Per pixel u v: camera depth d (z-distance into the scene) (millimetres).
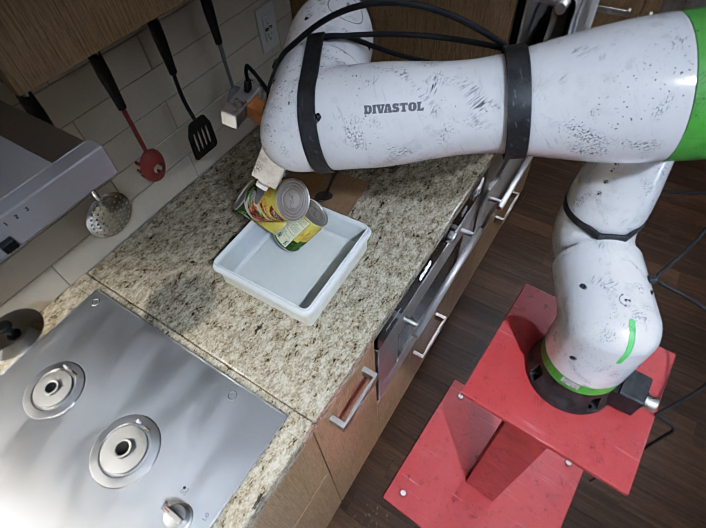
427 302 1394
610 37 365
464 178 1143
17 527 724
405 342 1317
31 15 501
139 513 724
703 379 1704
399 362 1315
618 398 759
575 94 369
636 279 666
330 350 879
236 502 728
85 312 968
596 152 396
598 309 648
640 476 1522
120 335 928
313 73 439
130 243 1086
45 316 974
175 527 685
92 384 866
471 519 1469
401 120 415
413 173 1167
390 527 1482
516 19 993
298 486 935
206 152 1115
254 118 674
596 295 662
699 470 1521
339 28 486
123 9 583
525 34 1016
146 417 817
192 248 1063
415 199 1110
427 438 1631
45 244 930
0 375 891
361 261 1005
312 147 445
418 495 1522
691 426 1607
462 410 1683
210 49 1084
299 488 947
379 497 1538
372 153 441
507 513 1473
